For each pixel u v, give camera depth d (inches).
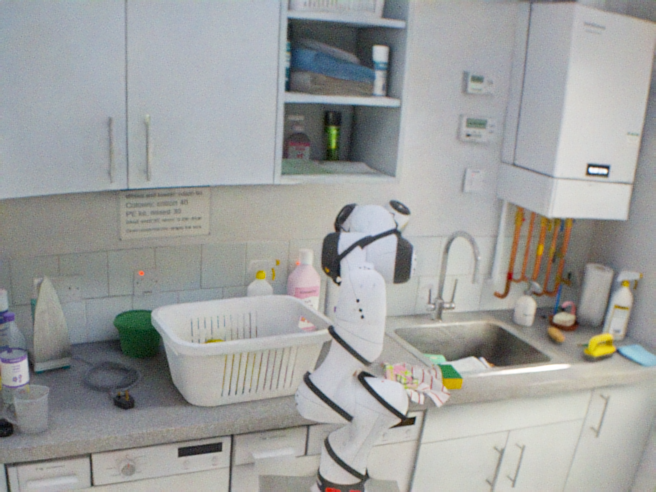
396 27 71.59
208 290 93.14
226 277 92.88
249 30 66.45
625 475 100.84
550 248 100.45
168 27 64.50
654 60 84.43
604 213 89.34
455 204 96.22
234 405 77.75
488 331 102.19
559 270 102.75
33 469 73.66
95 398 79.00
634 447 98.25
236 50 67.22
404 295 101.12
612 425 94.27
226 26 65.73
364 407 63.04
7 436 71.63
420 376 83.12
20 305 87.58
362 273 59.53
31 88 64.32
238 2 64.73
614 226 99.80
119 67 65.40
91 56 64.20
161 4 63.18
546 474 95.01
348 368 61.84
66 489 74.28
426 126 89.28
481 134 90.36
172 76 67.10
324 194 90.81
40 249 85.12
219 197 87.61
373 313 59.88
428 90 86.75
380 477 86.93
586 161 84.51
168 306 81.25
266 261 89.20
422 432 84.95
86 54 63.98
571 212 87.88
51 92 65.01
